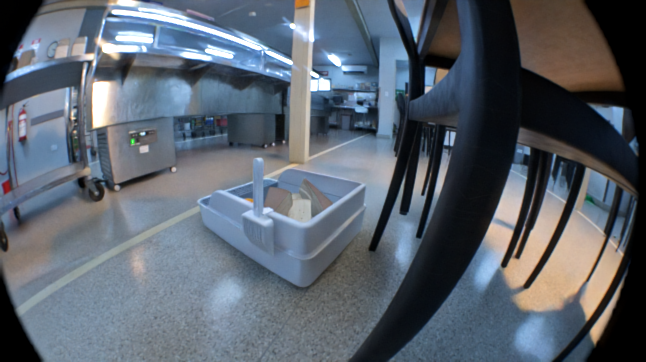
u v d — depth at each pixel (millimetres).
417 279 101
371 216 841
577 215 621
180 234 619
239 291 425
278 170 1491
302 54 1425
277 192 620
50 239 297
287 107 2764
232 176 1316
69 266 268
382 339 119
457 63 107
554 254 389
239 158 1884
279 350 287
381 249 615
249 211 467
